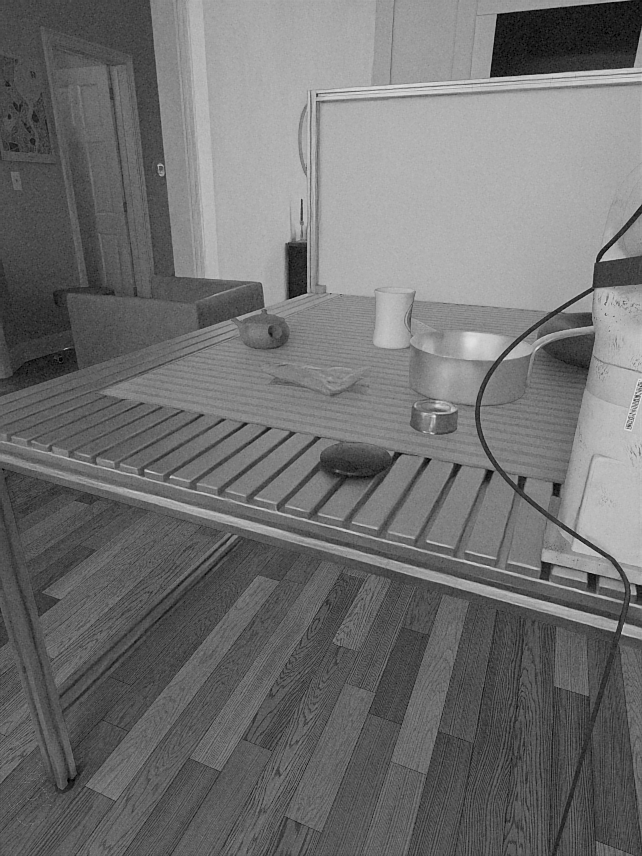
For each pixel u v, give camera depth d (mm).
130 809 1123
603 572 488
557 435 777
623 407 444
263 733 1284
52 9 3819
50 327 4231
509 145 1506
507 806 1136
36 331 4120
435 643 1547
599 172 1443
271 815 1115
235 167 3355
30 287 4012
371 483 647
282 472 668
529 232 1561
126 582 1776
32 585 1758
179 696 1376
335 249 1815
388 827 1096
